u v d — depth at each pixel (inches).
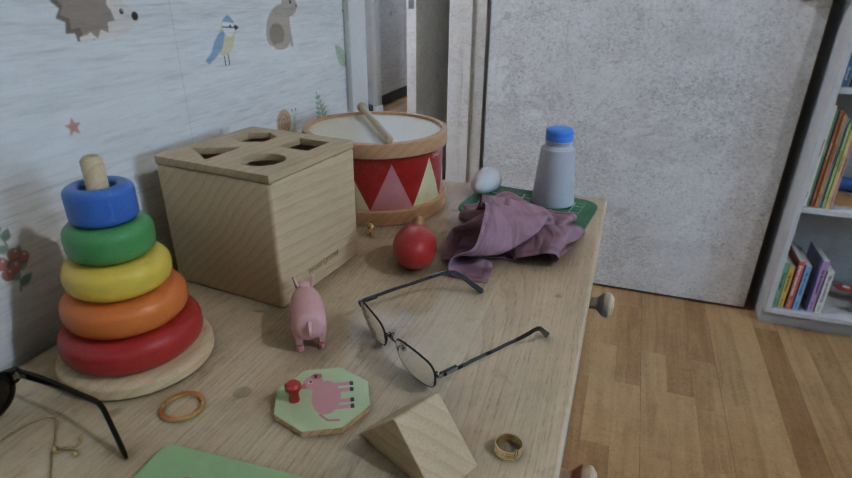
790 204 64.60
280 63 30.62
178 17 23.37
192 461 14.37
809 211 62.35
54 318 20.05
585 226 29.38
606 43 65.13
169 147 23.97
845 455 50.12
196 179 21.08
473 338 20.16
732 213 68.18
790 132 62.77
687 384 58.74
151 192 23.41
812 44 58.90
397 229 28.92
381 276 24.30
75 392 15.56
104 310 16.44
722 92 63.34
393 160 28.12
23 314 18.94
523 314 21.67
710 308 72.65
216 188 20.82
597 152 70.42
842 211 61.44
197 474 13.99
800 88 60.80
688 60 63.15
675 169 68.25
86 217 15.81
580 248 27.15
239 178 20.16
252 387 17.58
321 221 23.02
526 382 17.98
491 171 32.95
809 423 53.73
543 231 25.95
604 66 66.19
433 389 17.61
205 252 22.47
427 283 23.79
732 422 53.71
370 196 28.74
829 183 61.02
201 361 18.39
